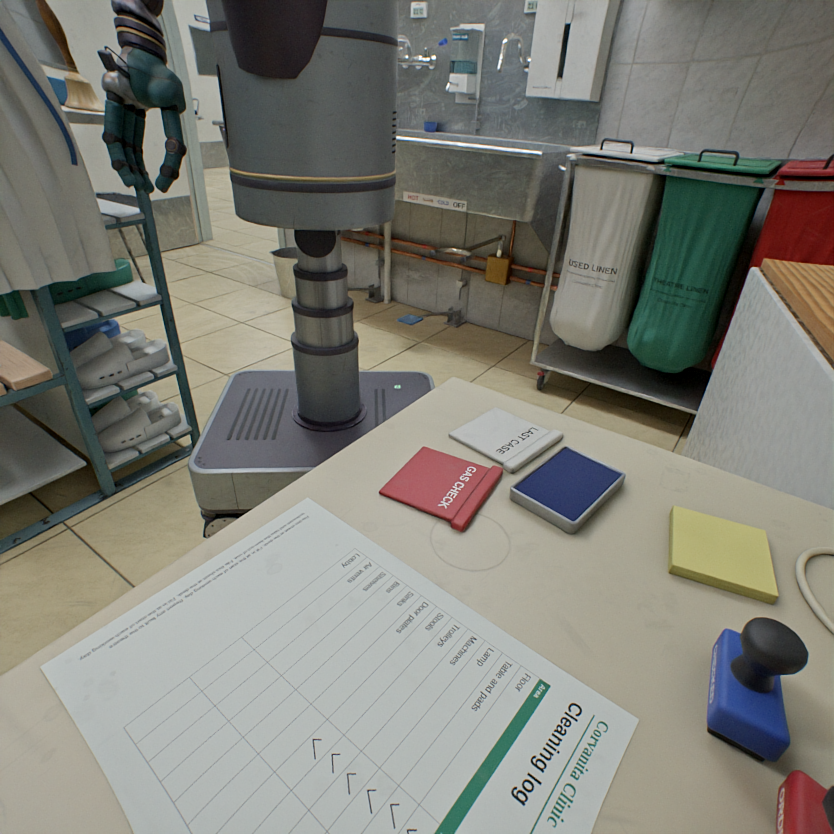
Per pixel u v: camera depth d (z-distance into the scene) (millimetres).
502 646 341
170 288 3073
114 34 3072
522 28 2077
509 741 290
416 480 475
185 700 300
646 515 457
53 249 1145
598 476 481
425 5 2240
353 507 447
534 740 290
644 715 305
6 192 1054
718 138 1874
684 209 1633
